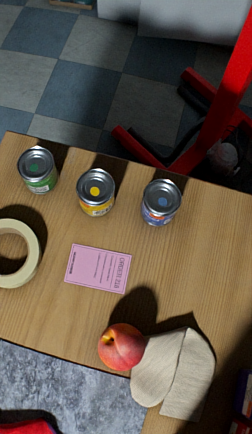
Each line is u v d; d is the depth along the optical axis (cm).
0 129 157.1
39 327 60.5
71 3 174.9
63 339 60.0
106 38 171.6
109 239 64.8
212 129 130.9
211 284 62.9
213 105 120.3
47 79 164.4
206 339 60.4
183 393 57.1
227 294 62.5
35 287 62.3
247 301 62.2
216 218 66.2
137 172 68.3
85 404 56.8
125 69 166.5
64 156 69.0
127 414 56.5
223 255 64.4
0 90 162.7
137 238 65.0
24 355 58.8
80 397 57.1
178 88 160.5
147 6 142.2
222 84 108.9
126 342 53.5
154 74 166.0
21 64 166.8
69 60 167.6
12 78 164.5
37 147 62.7
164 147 155.7
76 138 156.2
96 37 171.7
